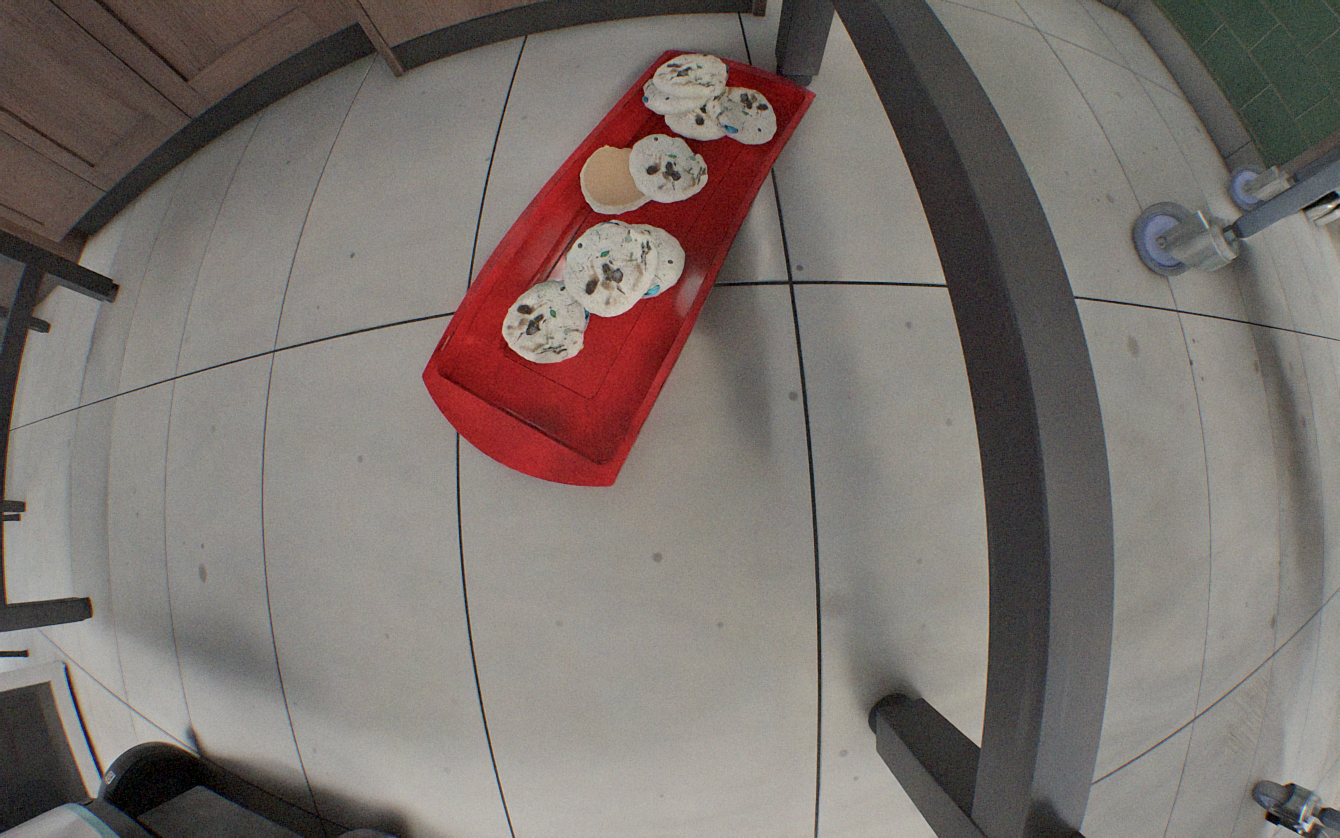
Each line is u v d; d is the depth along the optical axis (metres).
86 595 0.308
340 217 0.406
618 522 0.353
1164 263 0.368
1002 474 0.164
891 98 0.201
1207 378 0.375
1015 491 0.155
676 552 0.349
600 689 0.330
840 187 0.403
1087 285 0.391
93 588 0.313
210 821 0.183
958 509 0.353
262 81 0.408
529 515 0.353
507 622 0.339
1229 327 0.390
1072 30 0.496
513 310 0.355
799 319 0.379
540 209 0.374
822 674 0.332
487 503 0.355
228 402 0.370
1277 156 0.326
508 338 0.352
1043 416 0.141
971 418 0.366
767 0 0.462
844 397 0.369
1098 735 0.118
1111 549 0.132
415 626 0.336
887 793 0.309
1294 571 0.322
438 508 0.353
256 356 0.380
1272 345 0.388
